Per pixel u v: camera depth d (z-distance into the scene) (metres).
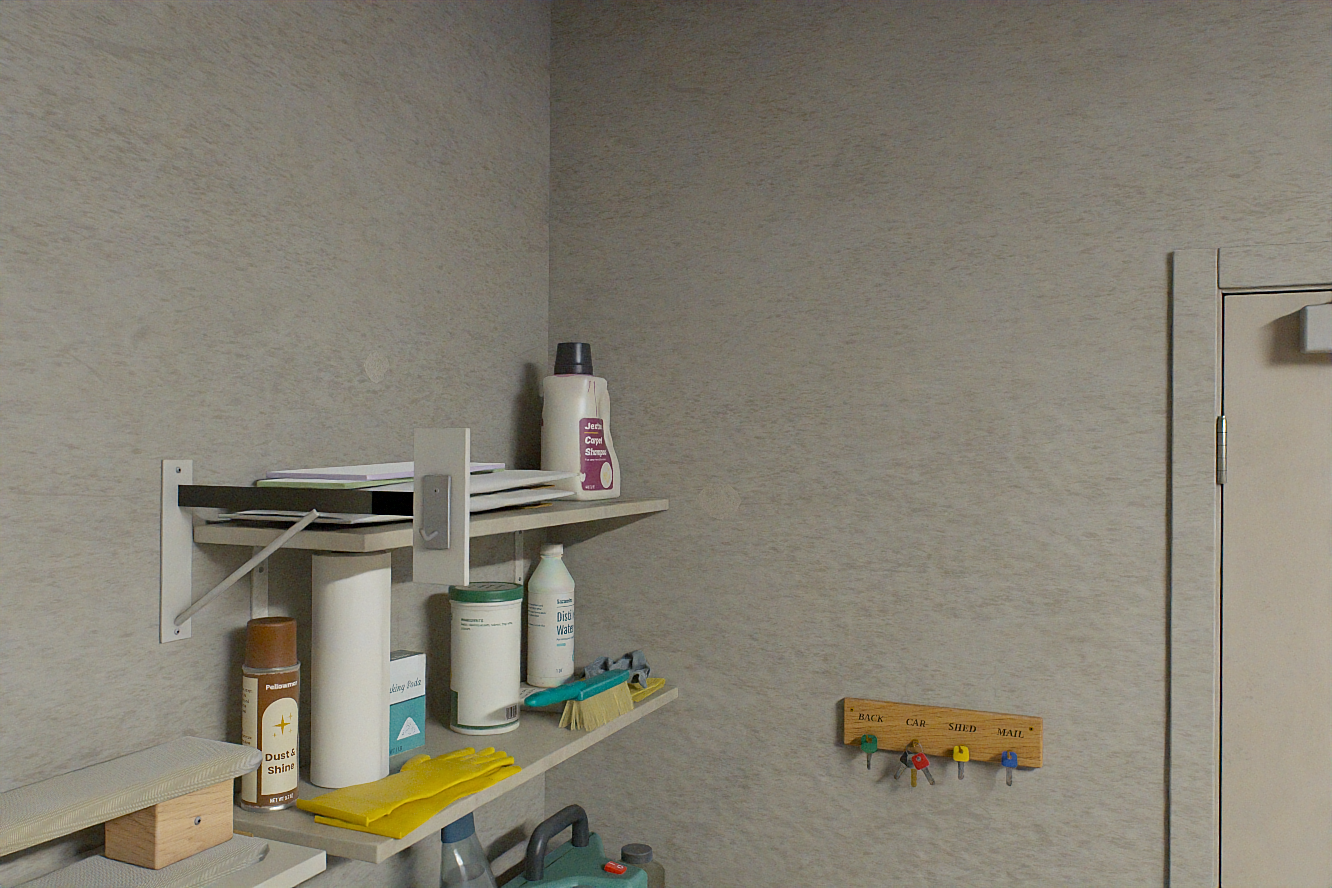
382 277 1.524
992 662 1.646
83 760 1.094
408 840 1.162
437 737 1.522
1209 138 1.534
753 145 1.803
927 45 1.691
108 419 1.118
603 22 1.915
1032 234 1.627
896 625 1.704
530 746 1.481
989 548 1.649
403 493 1.076
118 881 0.968
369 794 1.235
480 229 1.751
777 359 1.784
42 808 0.895
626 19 1.897
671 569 1.856
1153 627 1.559
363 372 1.488
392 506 1.081
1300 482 1.489
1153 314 1.561
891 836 1.705
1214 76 1.532
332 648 1.294
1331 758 1.472
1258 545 1.508
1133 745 1.568
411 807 1.212
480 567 1.756
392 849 1.137
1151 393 1.562
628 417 1.890
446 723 1.597
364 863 1.495
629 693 1.753
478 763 1.356
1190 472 1.533
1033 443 1.625
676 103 1.858
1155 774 1.556
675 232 1.857
